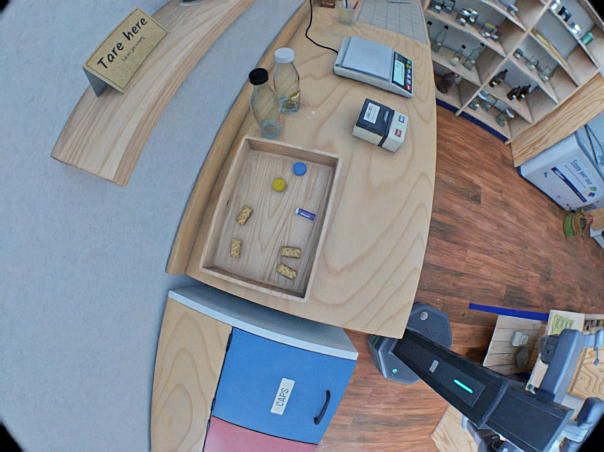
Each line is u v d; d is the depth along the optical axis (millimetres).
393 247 527
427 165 573
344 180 563
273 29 568
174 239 472
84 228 213
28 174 108
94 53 99
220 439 370
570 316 512
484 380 390
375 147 583
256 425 386
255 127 598
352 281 512
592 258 1286
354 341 1293
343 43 628
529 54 803
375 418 1147
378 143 568
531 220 1439
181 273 497
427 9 867
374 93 626
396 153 580
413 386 1196
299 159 562
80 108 142
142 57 142
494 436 292
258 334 441
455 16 881
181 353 427
